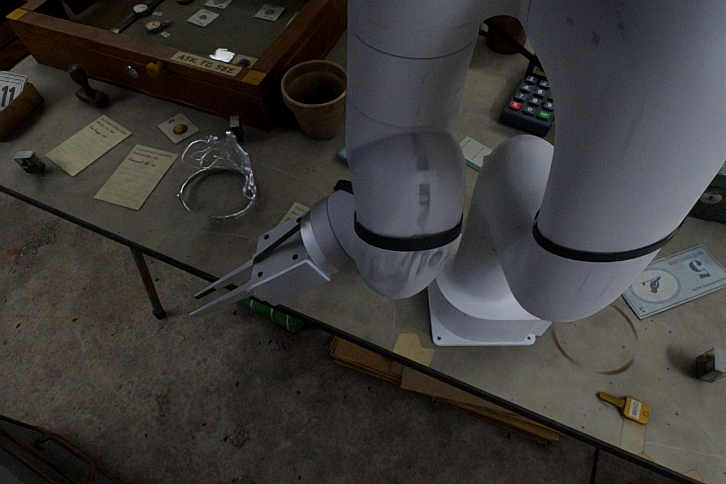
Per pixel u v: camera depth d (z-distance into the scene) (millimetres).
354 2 249
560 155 217
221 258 668
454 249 577
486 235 445
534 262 291
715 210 659
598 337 586
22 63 947
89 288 1488
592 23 184
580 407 540
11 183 762
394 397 1269
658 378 556
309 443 1210
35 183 760
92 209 726
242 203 724
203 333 1390
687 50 163
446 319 574
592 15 184
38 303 1463
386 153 294
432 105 282
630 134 186
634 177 202
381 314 612
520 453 1183
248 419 1248
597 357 572
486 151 767
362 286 636
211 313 1426
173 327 1404
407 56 252
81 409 1275
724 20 160
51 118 849
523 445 1193
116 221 711
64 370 1338
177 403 1277
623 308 607
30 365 1349
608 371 562
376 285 382
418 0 226
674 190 210
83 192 746
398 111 283
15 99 823
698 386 549
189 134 811
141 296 1466
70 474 901
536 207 356
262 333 1384
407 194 290
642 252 253
